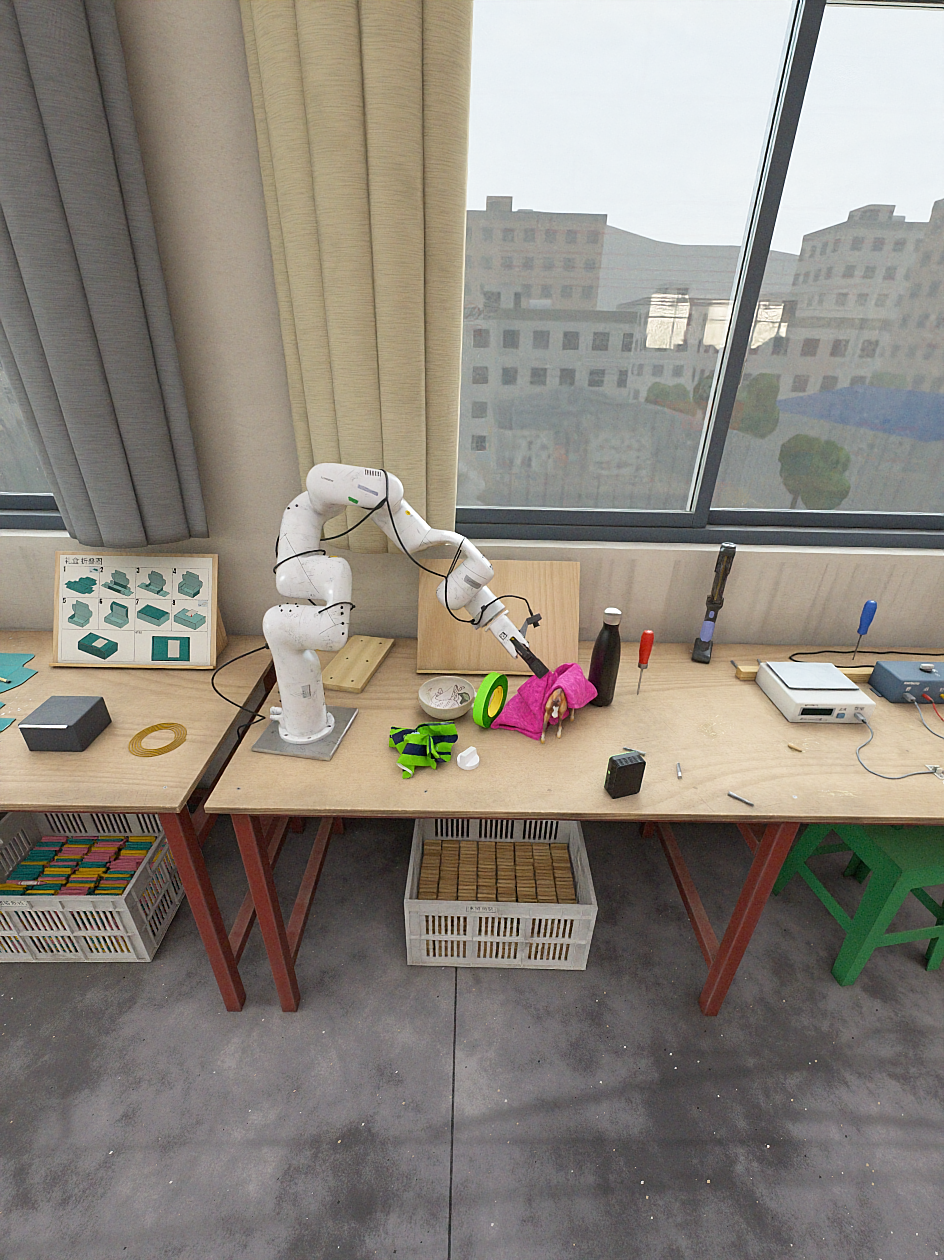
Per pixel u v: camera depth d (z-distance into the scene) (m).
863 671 1.502
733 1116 1.275
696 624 1.678
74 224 1.058
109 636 1.483
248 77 1.088
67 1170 1.165
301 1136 1.225
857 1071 1.361
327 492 1.075
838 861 1.926
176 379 1.258
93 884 1.624
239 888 1.777
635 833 2.018
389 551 1.354
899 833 1.475
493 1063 1.359
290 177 1.032
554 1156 1.205
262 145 1.065
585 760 1.195
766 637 1.701
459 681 1.370
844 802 1.101
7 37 0.925
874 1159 1.211
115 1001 1.465
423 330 1.156
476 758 1.178
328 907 1.725
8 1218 1.099
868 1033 1.438
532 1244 1.085
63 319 1.113
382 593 1.626
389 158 0.996
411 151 1.002
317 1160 1.190
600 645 1.300
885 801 1.106
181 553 1.565
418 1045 1.391
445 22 0.942
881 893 1.426
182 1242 1.076
